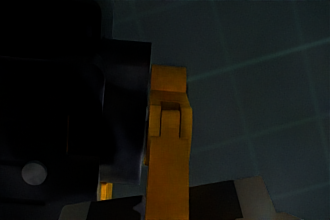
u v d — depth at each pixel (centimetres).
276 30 14.9
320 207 16.4
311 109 15.5
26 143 10.7
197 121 15.6
